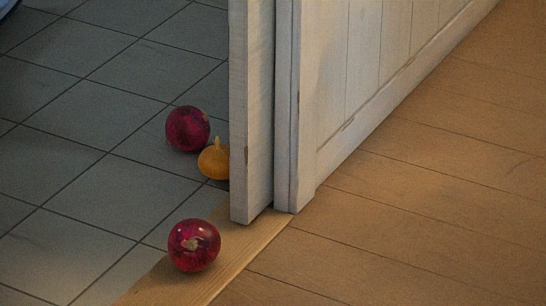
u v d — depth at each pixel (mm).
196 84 2714
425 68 2739
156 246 2250
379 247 2262
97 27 2922
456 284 2179
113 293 2142
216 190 2393
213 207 2349
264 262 2224
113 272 2188
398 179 2438
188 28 2922
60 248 2241
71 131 2556
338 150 2449
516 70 2789
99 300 2126
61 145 2514
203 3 3026
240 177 2248
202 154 2407
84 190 2388
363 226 2313
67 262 2209
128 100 2657
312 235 2289
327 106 2374
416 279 2189
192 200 2366
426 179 2439
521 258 2240
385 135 2565
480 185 2424
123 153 2493
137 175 2431
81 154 2488
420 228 2310
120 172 2439
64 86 2702
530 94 2705
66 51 2827
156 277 2177
